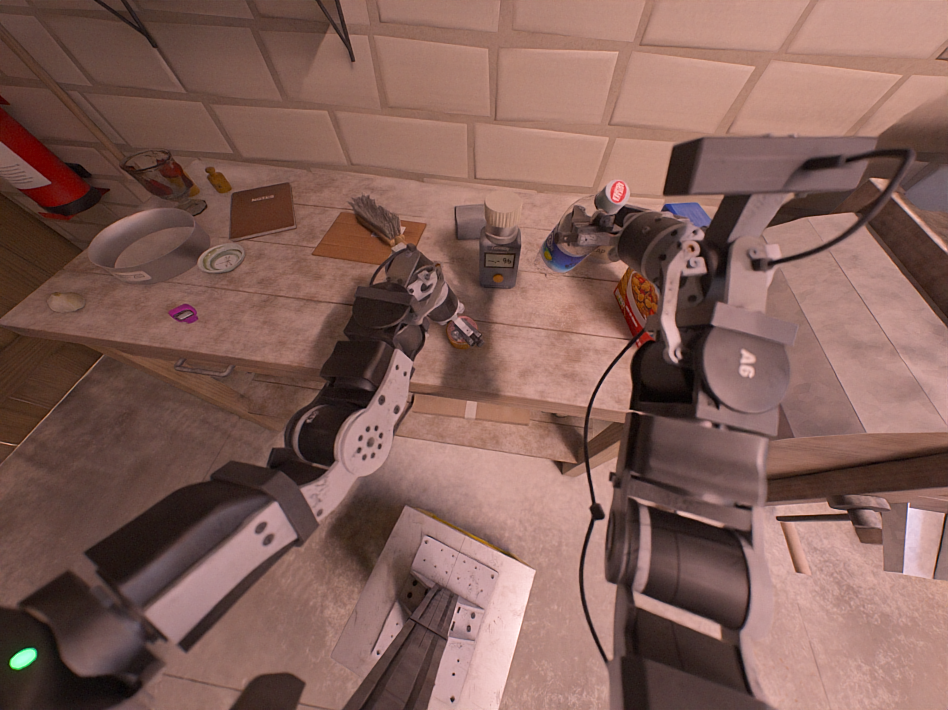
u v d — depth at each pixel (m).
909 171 0.690
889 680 0.959
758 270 0.201
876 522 0.560
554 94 0.664
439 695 0.597
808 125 0.648
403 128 0.768
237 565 0.182
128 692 0.154
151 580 0.153
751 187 0.183
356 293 0.321
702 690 0.142
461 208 0.802
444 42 0.620
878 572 1.106
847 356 0.509
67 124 0.887
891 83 0.577
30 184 0.897
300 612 1.027
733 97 0.627
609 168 0.778
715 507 0.194
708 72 0.600
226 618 1.016
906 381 0.459
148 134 0.879
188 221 0.734
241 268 0.684
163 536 0.165
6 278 1.200
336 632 1.001
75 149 0.957
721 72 0.597
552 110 0.689
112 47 0.707
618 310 0.634
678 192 0.187
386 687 0.258
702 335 0.201
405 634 0.370
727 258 0.212
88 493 1.208
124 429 1.343
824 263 0.598
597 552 1.126
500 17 0.578
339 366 0.293
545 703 0.923
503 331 0.602
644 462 0.196
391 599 0.681
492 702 0.600
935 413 0.429
